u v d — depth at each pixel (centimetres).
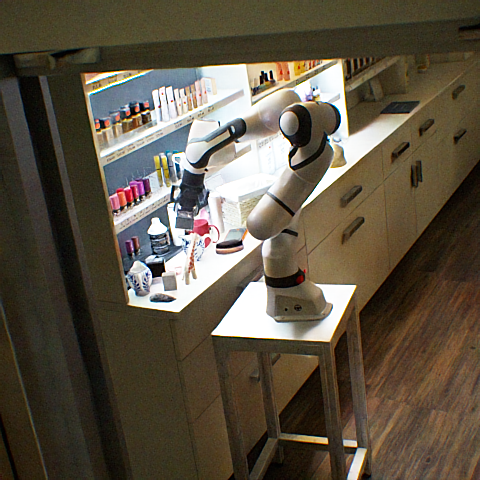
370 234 402.0
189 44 79.2
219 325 255.5
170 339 254.7
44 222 98.3
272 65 387.2
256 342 245.5
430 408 328.8
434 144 490.9
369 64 449.6
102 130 253.7
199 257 283.8
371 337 391.1
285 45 73.9
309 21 59.0
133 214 262.5
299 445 299.2
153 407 271.5
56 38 71.9
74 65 87.7
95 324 107.6
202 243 282.0
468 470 289.8
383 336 390.3
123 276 256.2
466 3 52.9
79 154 244.2
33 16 72.3
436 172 498.9
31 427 103.5
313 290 251.8
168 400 266.3
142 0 65.8
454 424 316.4
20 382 101.0
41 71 90.5
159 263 268.0
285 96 232.0
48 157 99.5
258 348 246.1
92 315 106.9
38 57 88.5
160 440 276.3
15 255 98.5
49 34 72.2
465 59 566.7
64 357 103.3
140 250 295.4
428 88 498.8
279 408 322.6
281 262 247.5
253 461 312.8
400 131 432.2
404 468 295.9
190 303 253.9
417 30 67.3
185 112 289.6
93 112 274.3
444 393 337.4
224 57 77.7
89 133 238.9
